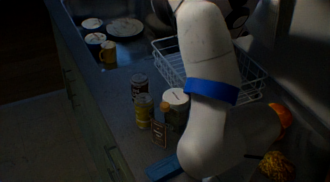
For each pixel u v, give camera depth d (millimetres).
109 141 1601
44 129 2635
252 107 901
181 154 840
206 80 814
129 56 2100
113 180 1517
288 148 1334
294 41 1389
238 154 848
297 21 1348
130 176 1393
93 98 1560
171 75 1611
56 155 2459
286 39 1426
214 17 800
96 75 1653
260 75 1614
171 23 878
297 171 1260
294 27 1370
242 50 1699
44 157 2448
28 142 2546
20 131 2623
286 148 1334
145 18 2301
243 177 927
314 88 1361
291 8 1358
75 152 2477
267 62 1569
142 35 2262
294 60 1417
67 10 2227
